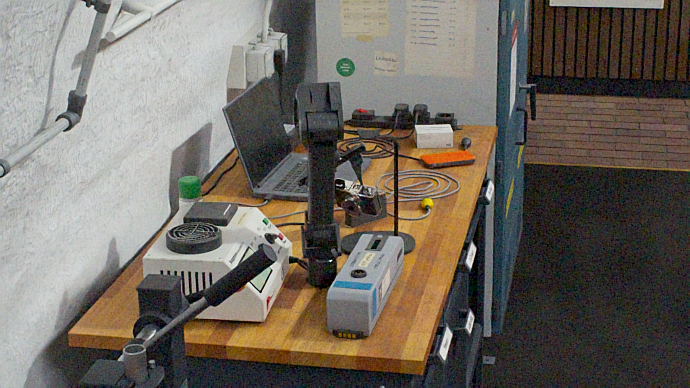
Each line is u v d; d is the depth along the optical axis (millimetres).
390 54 3876
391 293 2664
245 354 2449
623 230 5244
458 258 2899
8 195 2243
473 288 3924
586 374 4090
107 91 2630
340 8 3859
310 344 2449
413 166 3430
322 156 2566
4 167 2007
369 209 2920
